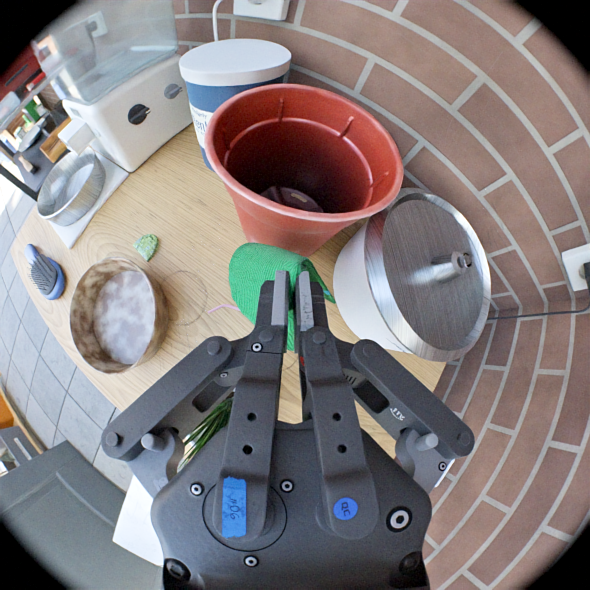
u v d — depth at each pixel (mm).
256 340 75
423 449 52
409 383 65
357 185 210
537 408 169
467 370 356
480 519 128
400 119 199
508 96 83
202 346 72
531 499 84
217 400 76
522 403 200
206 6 101
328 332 80
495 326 342
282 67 137
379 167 175
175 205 268
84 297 201
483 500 150
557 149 79
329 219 129
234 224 280
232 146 167
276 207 123
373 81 169
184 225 267
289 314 124
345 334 286
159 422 51
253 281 140
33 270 176
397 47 112
